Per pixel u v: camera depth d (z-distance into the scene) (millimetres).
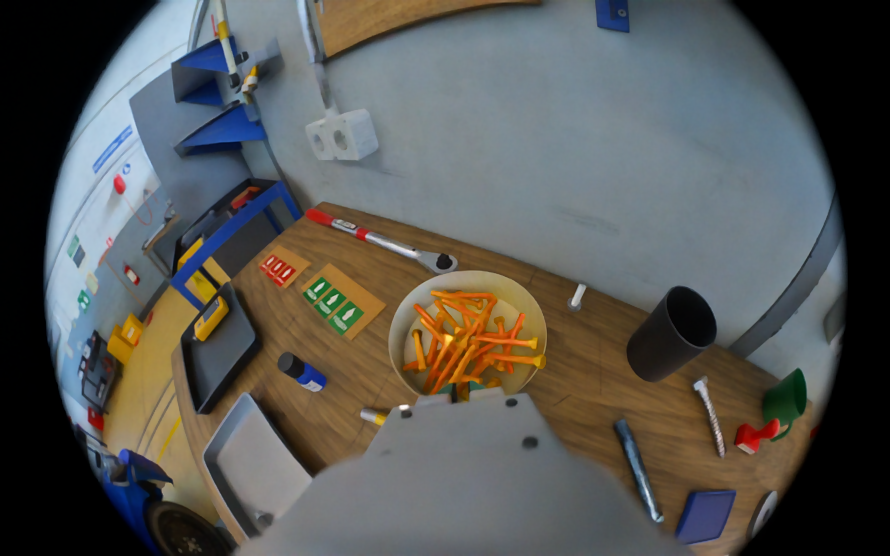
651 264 241
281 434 234
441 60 211
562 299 319
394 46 217
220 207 720
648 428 181
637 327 268
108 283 1119
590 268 311
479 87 219
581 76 152
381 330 328
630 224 230
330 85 315
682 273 214
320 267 440
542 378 254
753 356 158
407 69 239
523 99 205
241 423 237
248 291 432
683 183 155
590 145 200
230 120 442
